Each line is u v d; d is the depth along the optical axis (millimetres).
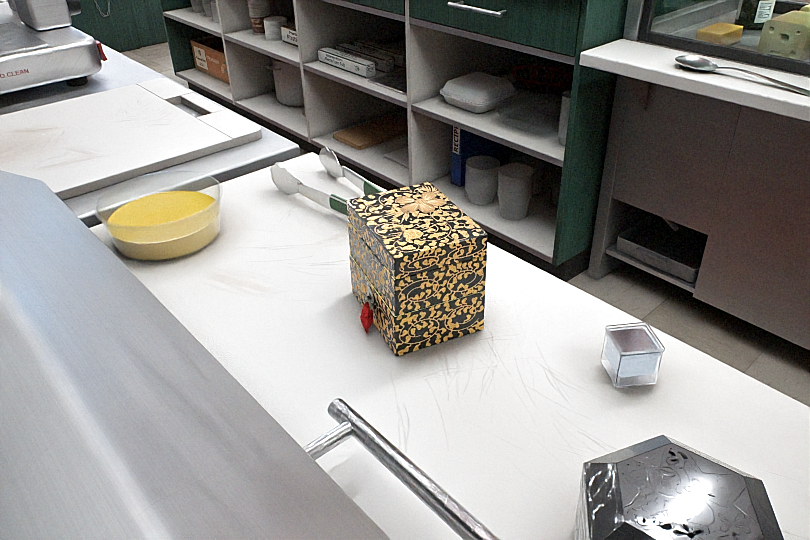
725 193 1707
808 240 1594
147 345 395
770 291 1714
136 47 4594
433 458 422
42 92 1043
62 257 472
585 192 1981
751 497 316
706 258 1818
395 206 518
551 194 2398
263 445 341
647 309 2017
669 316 1986
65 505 260
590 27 1677
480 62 2426
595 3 1651
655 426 439
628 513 310
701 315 1986
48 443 286
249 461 321
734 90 1413
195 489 282
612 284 2130
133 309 437
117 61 1175
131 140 840
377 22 2871
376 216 506
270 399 469
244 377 489
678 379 475
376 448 372
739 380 473
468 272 490
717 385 469
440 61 2295
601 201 2012
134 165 776
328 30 2727
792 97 1357
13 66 972
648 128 1804
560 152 1921
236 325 541
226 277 599
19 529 251
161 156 796
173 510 263
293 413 457
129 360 367
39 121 904
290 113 3152
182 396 354
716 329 1930
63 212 574
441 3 1998
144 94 986
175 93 987
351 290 577
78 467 275
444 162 2514
